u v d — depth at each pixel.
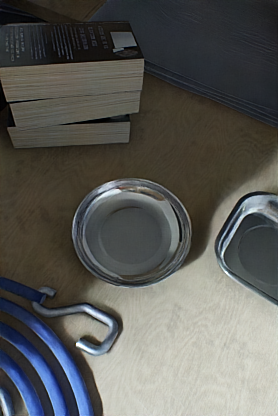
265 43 0.659
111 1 0.663
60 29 0.481
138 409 0.396
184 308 0.453
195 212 0.520
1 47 0.445
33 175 0.529
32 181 0.524
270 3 0.714
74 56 0.443
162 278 0.428
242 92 0.599
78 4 0.730
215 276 0.476
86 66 0.440
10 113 0.521
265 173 0.562
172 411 0.398
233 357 0.429
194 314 0.450
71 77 0.447
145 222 0.485
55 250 0.477
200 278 0.473
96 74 0.451
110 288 0.458
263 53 0.645
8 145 0.552
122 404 0.397
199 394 0.408
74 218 0.457
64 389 0.400
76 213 0.460
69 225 0.495
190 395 0.406
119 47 0.461
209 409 0.401
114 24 0.501
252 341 0.440
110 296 0.453
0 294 0.444
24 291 0.434
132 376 0.411
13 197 0.510
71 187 0.524
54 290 0.445
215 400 0.406
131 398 0.401
